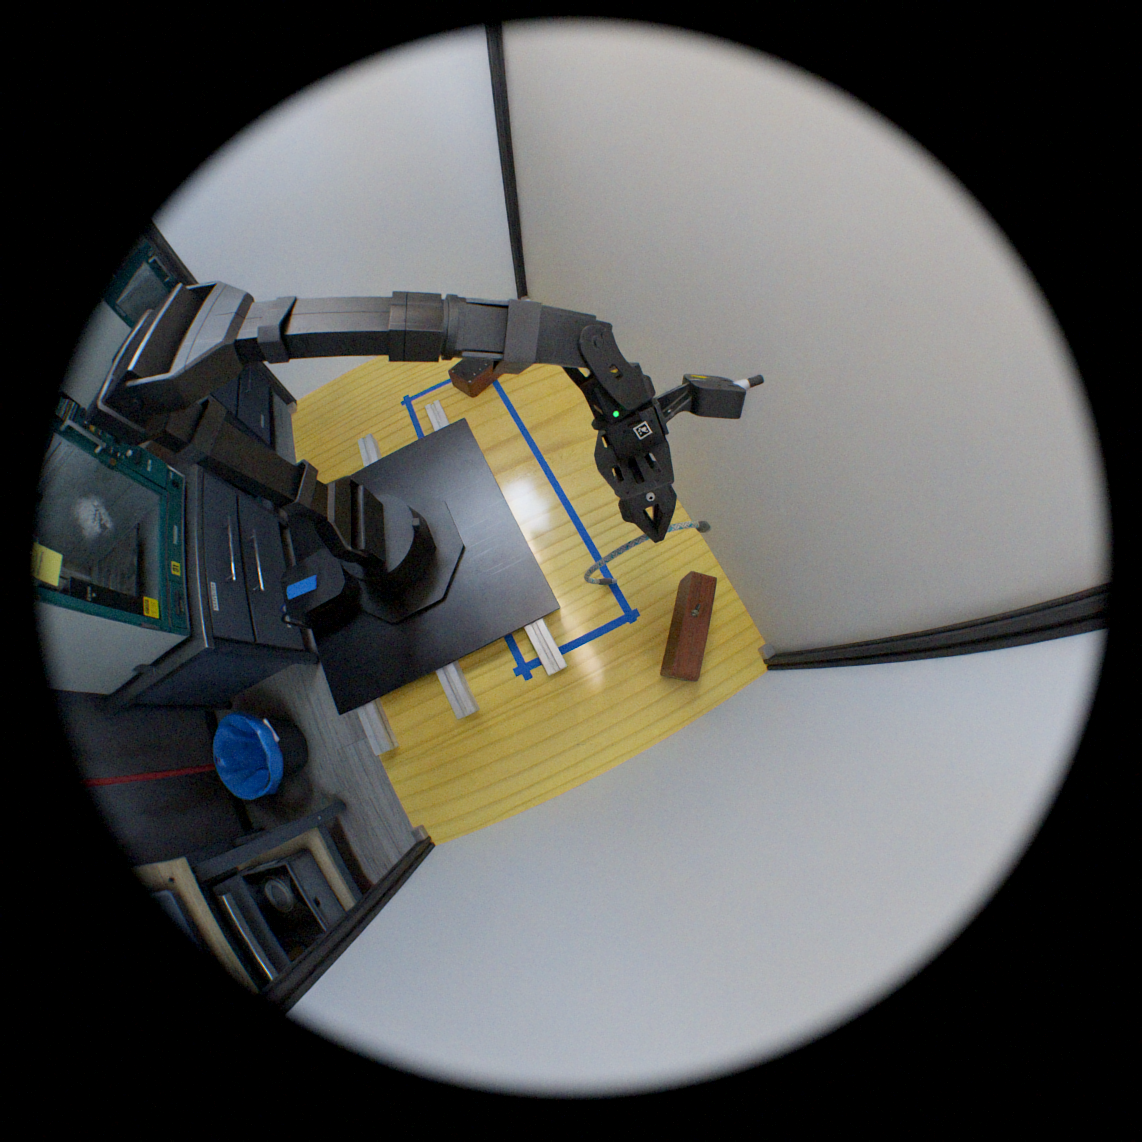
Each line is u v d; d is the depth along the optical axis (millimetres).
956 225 91
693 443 486
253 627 909
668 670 481
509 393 678
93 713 546
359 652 496
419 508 555
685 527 387
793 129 128
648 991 100
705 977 96
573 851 284
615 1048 71
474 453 595
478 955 165
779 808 197
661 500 271
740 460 409
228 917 384
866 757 185
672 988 97
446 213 506
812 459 305
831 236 168
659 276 358
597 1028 85
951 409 159
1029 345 90
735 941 110
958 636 195
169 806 674
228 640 807
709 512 534
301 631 1236
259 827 962
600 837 291
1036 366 92
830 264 184
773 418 327
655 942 133
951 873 69
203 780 884
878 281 160
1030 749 82
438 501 559
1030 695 106
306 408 684
